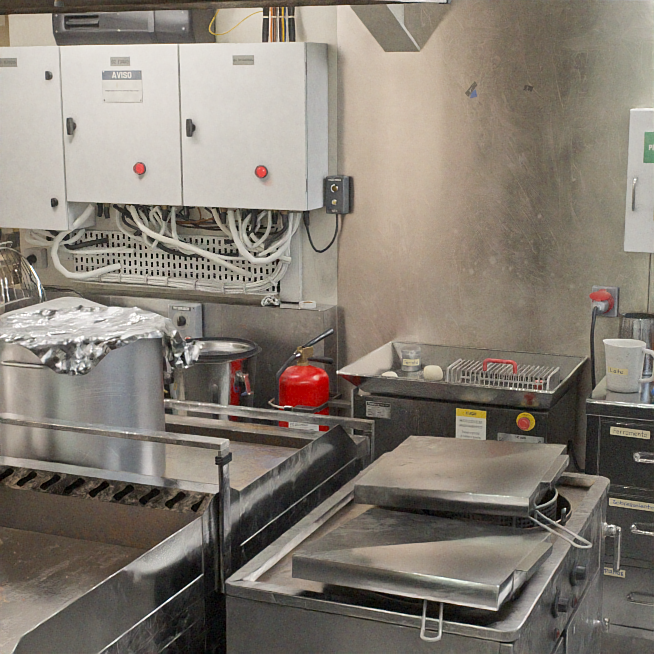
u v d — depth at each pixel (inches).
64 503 102.47
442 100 172.19
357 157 178.55
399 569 90.59
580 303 169.98
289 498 113.34
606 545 151.41
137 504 99.86
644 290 166.34
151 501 99.85
